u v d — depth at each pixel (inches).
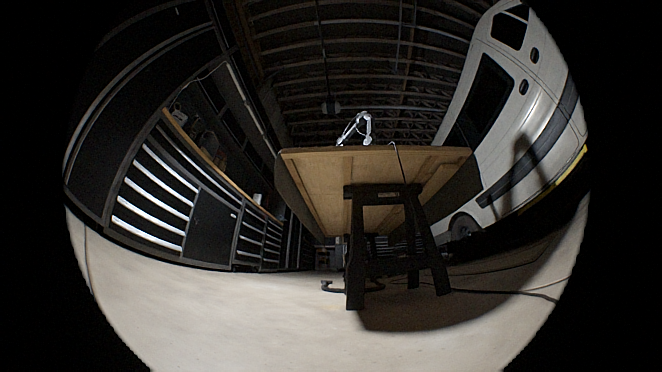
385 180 42.63
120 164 14.43
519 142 31.56
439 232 100.82
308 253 187.20
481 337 3.30
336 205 59.22
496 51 28.63
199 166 42.73
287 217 125.29
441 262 25.22
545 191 17.50
